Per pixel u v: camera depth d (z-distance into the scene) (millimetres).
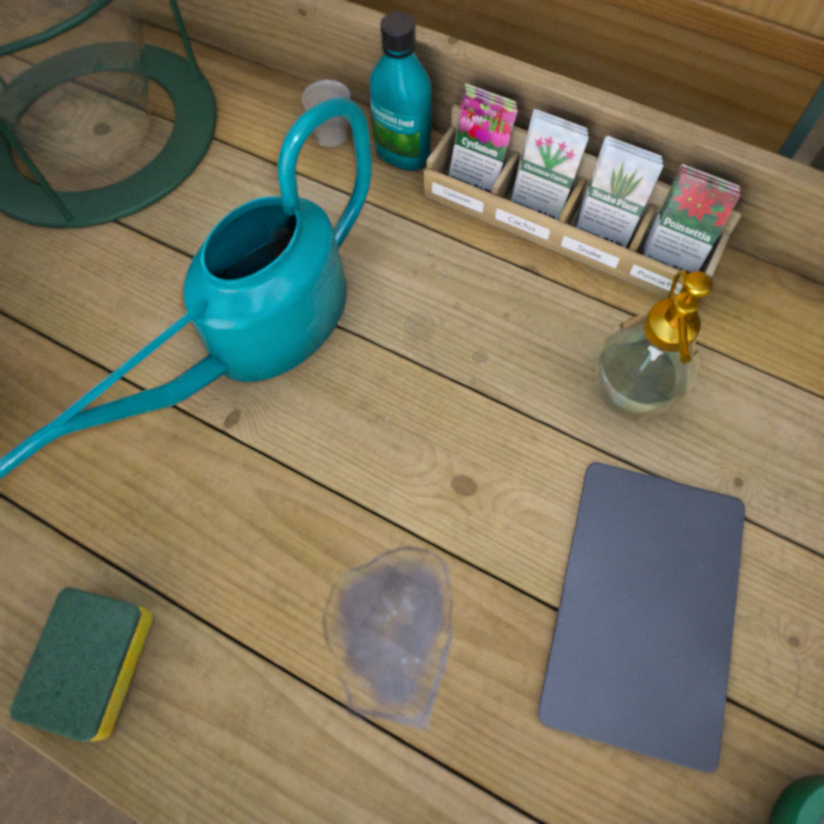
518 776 467
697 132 571
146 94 741
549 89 596
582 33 818
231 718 486
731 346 600
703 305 618
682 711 477
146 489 557
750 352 597
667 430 569
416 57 592
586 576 516
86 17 512
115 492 556
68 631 481
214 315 512
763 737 474
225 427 578
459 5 869
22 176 690
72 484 560
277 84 742
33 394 594
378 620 512
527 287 629
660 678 486
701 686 483
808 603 510
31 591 525
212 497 553
